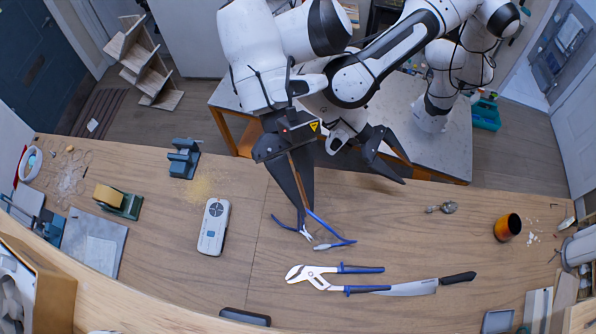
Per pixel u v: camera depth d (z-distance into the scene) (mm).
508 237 579
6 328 152
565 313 186
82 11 1622
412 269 630
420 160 935
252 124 1602
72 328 213
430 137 975
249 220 713
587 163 1223
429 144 962
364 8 1530
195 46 1691
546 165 1599
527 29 1163
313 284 633
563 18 1303
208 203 710
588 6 924
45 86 1535
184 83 2086
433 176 1635
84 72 2001
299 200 441
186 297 624
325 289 616
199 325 229
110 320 225
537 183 1540
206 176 774
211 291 632
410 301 593
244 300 621
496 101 1901
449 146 955
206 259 670
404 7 417
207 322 230
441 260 631
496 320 521
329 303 609
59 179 796
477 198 698
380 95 1071
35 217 635
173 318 231
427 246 652
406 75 1120
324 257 662
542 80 1906
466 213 681
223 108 1085
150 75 1832
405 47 401
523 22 1007
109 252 660
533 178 1562
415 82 1101
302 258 663
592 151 1155
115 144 845
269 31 344
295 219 709
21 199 732
